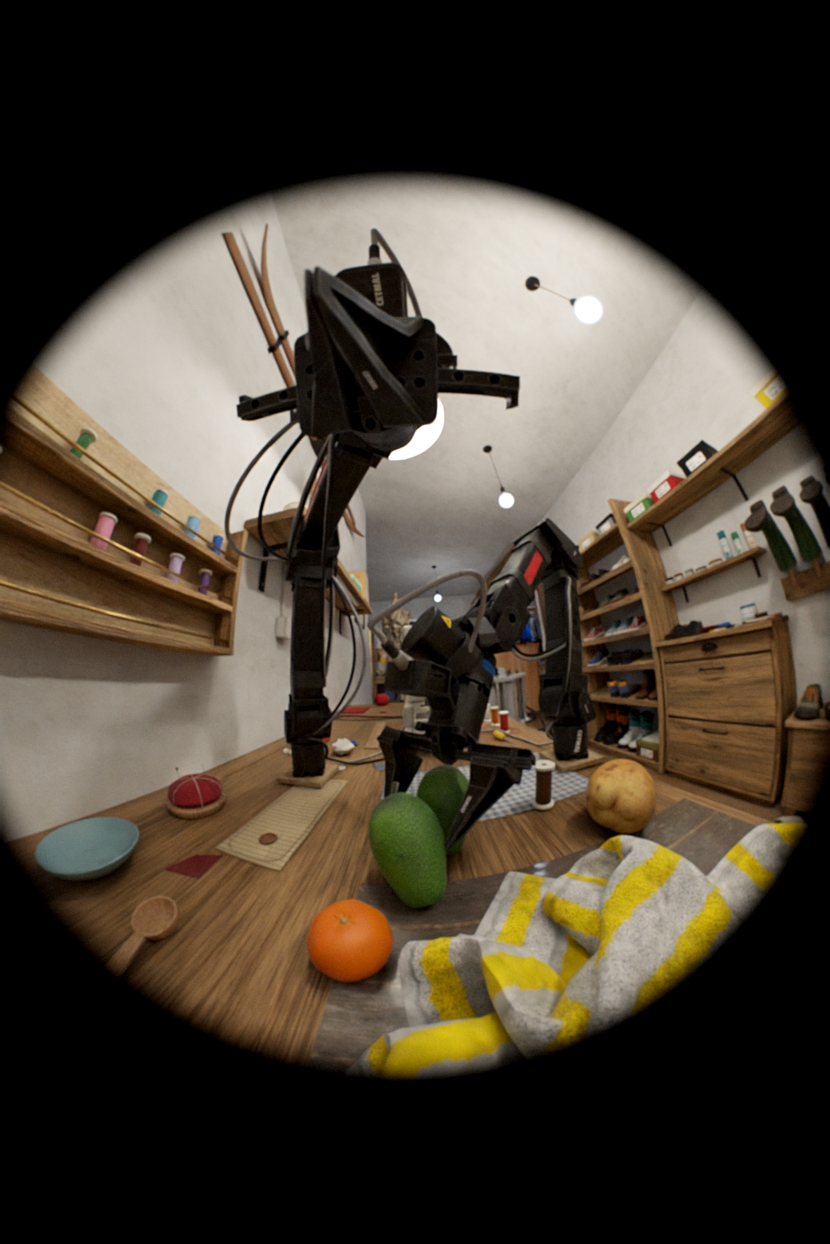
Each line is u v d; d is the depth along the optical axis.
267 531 0.567
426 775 0.230
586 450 1.629
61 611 0.126
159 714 0.269
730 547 0.619
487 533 3.284
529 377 1.071
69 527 0.126
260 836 0.182
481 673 0.243
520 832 0.182
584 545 1.770
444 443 1.757
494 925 0.082
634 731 1.374
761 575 0.470
